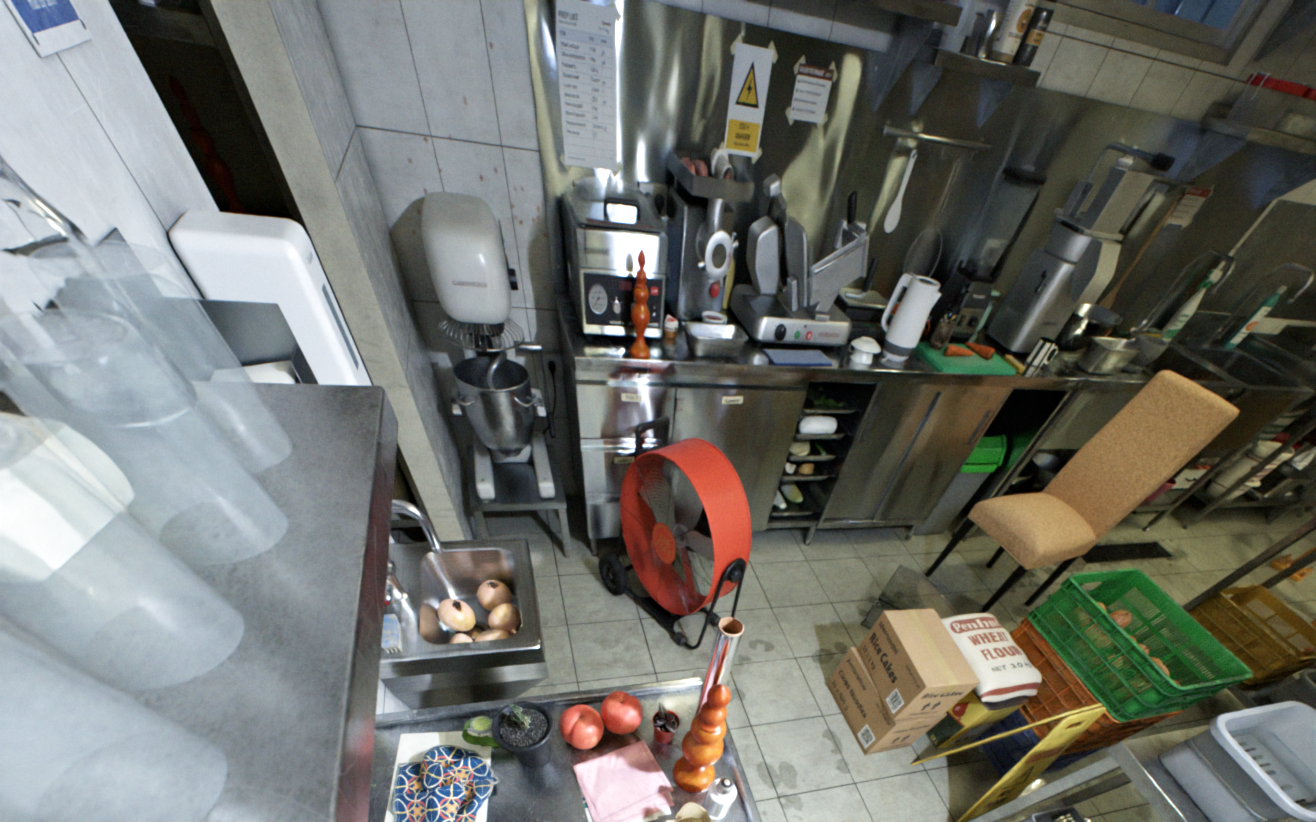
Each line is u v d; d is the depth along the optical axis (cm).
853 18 143.7
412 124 142.3
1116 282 226.6
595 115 148.0
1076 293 185.7
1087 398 216.8
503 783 73.2
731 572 173.1
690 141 157.3
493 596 103.9
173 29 102.3
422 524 78.5
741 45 142.8
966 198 186.5
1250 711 102.3
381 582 29.8
